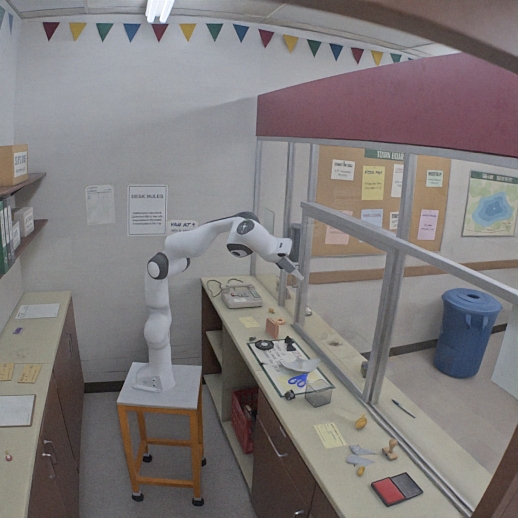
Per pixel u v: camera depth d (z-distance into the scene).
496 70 0.886
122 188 2.688
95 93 2.440
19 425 1.332
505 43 0.250
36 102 2.324
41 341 2.000
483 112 0.960
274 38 2.691
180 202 2.845
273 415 1.610
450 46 0.273
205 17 2.496
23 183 1.867
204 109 2.704
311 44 2.774
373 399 1.590
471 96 0.993
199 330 3.172
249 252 1.522
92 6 2.108
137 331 3.015
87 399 2.939
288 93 2.243
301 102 2.086
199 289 3.075
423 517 0.998
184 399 1.889
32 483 1.114
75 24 2.237
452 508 1.017
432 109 1.160
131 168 2.669
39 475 1.222
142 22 2.385
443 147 1.137
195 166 2.804
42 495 1.191
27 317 2.246
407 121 1.287
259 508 1.858
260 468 1.807
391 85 1.346
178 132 2.698
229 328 2.244
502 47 0.250
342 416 1.520
